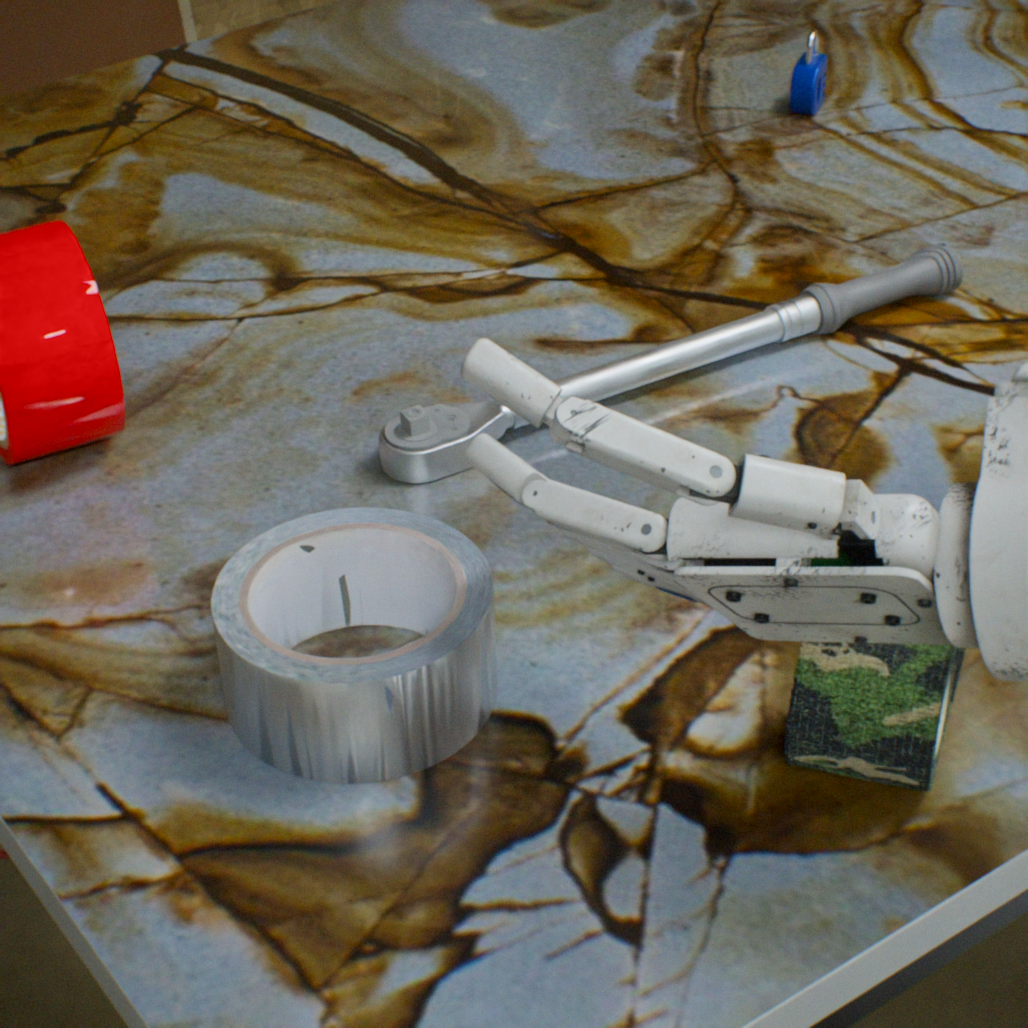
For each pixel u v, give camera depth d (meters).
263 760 0.730
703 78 1.207
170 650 0.783
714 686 0.757
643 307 0.988
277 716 0.709
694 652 0.773
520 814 0.705
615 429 0.580
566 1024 0.629
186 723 0.748
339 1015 0.634
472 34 1.272
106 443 0.903
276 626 0.768
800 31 1.261
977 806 0.701
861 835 0.691
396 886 0.678
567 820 0.701
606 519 0.649
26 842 0.700
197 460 0.890
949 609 0.604
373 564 0.774
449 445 0.865
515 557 0.826
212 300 1.006
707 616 0.791
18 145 1.159
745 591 0.635
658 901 0.669
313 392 0.933
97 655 0.782
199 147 1.150
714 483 0.578
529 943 0.656
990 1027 1.582
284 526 0.767
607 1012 0.632
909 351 0.947
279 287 1.015
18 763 0.733
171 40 1.797
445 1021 0.631
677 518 0.634
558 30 1.273
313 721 0.703
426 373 0.944
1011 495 0.589
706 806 0.705
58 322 0.836
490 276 1.018
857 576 0.600
